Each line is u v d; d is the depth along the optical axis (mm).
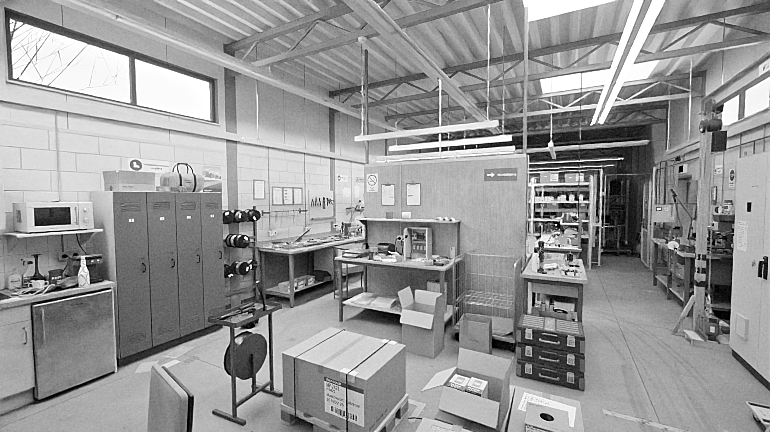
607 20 4478
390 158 5036
